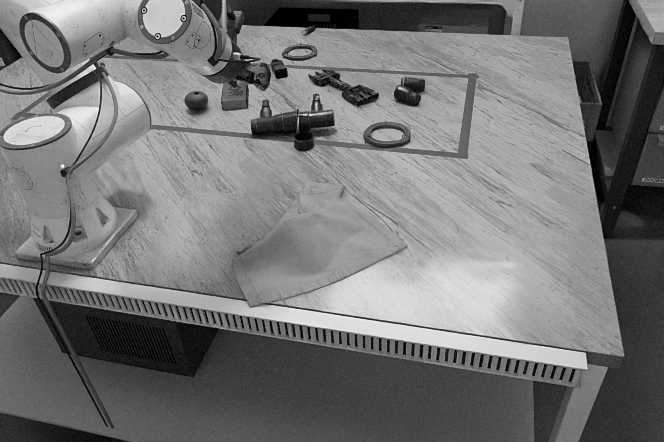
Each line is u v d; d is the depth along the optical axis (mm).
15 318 1819
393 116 1376
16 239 1079
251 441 1441
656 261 2193
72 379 1620
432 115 1370
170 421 1498
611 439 1638
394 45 1722
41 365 1665
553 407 1728
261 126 1316
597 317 856
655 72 1867
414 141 1281
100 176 1236
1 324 1801
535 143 1247
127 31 805
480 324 858
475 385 1535
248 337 1707
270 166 1231
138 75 1648
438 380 1553
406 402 1505
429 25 2206
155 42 767
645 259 2205
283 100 1474
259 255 975
